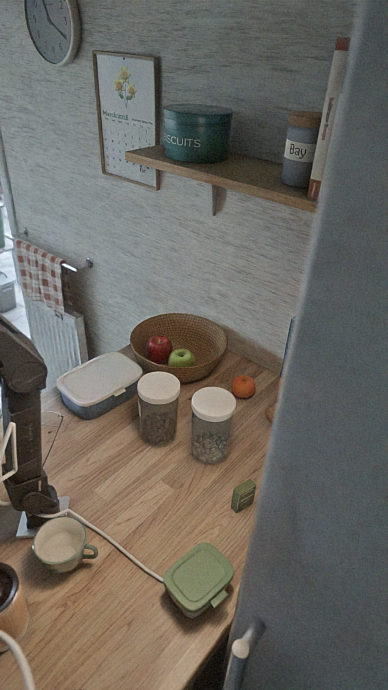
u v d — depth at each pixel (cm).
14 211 184.0
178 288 141.4
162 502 92.3
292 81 93.5
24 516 87.1
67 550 82.3
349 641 50.0
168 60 110.1
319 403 38.7
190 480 97.2
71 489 93.8
